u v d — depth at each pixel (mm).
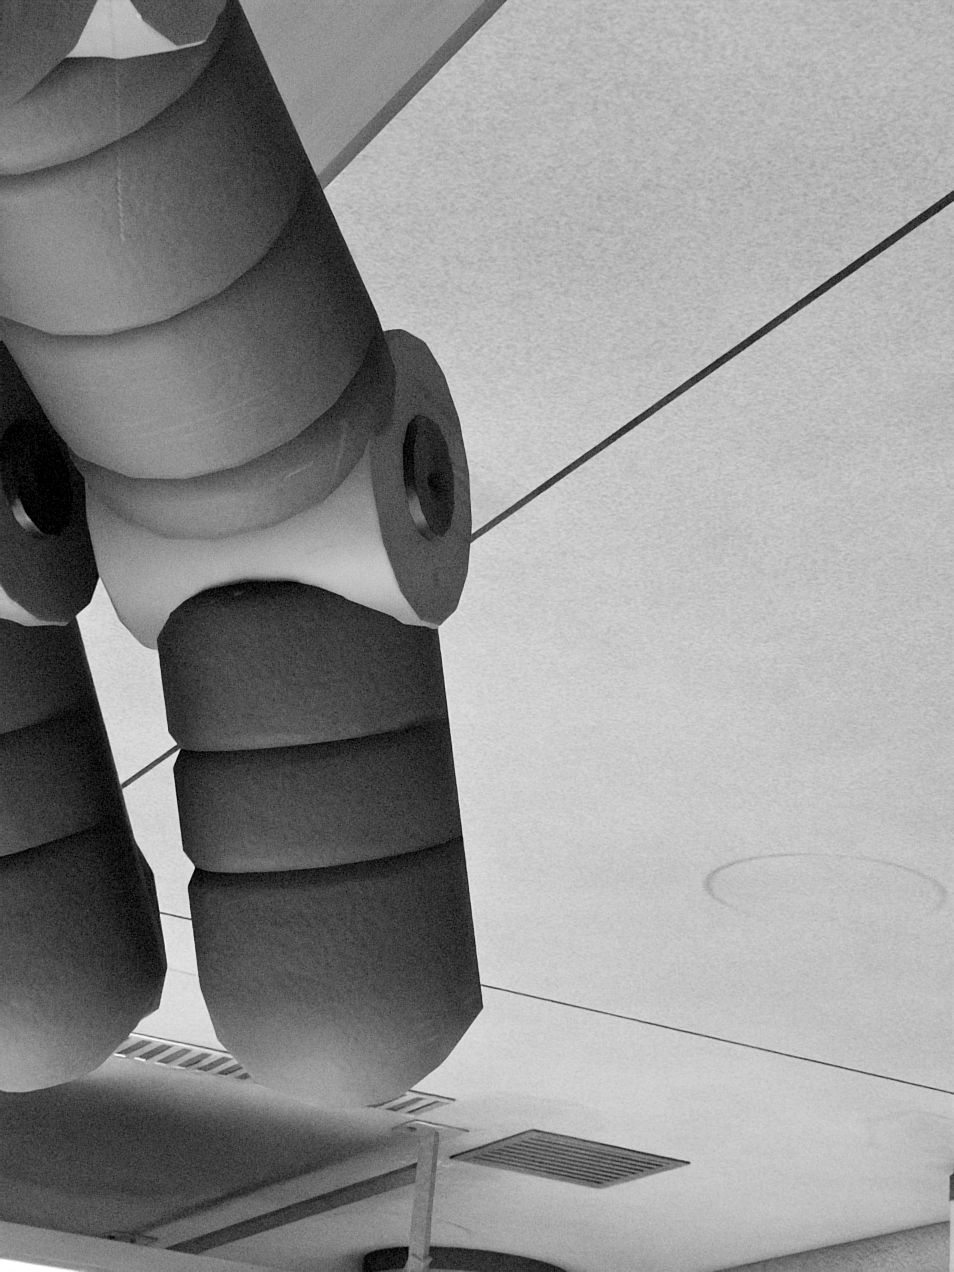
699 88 1716
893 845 2946
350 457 134
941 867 2996
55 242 121
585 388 2080
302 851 137
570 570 2381
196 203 122
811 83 1701
